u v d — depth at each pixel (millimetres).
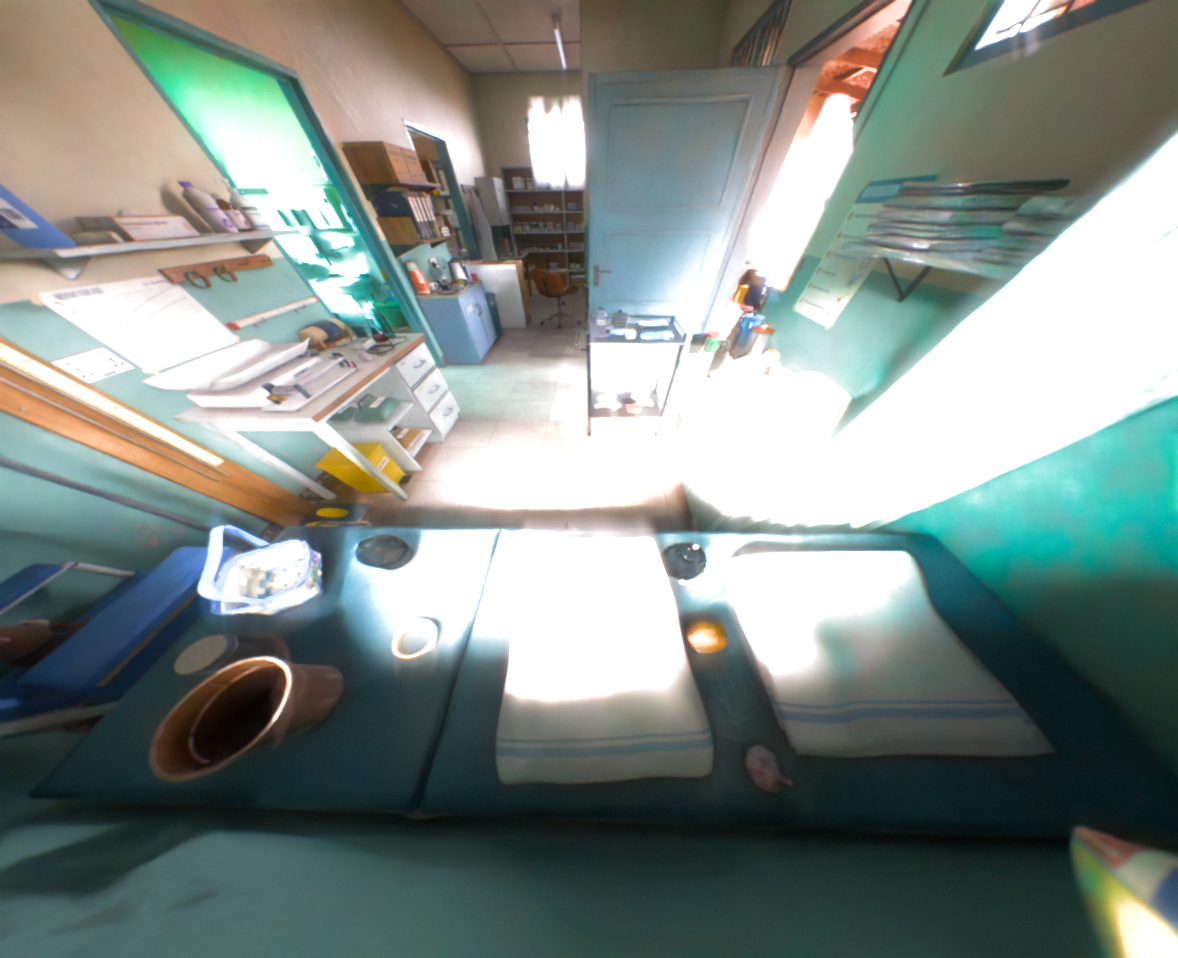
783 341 1501
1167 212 292
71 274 885
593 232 2117
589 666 509
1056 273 354
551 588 603
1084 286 363
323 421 1189
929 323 846
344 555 766
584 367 3134
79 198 915
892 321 952
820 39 1281
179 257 1137
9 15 802
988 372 463
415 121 2588
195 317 1184
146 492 1062
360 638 620
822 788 454
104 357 949
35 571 787
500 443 2147
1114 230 316
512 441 2164
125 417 997
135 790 460
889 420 565
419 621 625
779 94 1579
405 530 824
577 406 2530
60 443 889
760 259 4926
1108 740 489
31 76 835
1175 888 166
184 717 430
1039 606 630
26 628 665
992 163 717
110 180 973
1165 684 491
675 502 1706
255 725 496
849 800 444
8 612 814
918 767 469
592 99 1610
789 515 929
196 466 1178
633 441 2149
